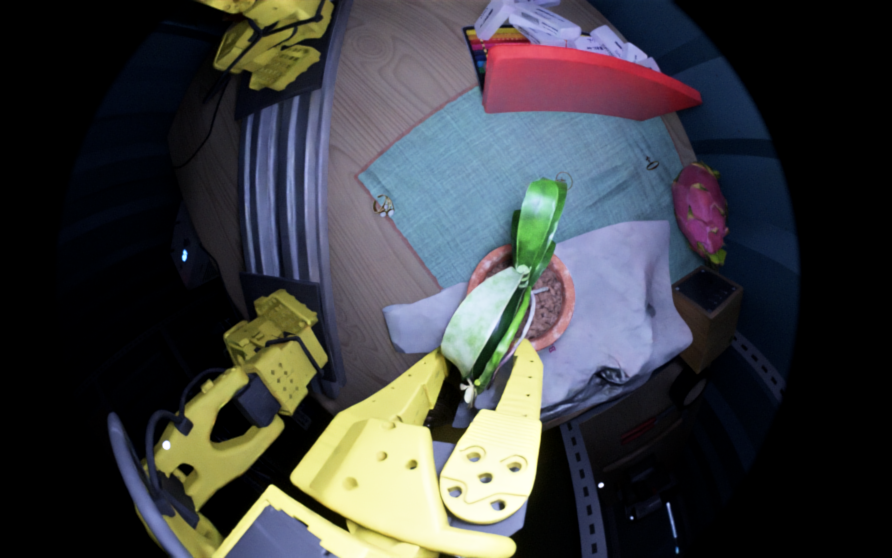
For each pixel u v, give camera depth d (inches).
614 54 3.28
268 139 7.85
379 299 10.48
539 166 7.36
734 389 5.36
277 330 8.99
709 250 3.88
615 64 2.43
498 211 8.27
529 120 6.77
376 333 11.19
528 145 7.16
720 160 4.19
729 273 6.28
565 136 6.69
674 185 5.22
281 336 9.84
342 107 7.65
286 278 9.03
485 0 4.57
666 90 2.27
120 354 14.07
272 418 5.30
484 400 7.96
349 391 13.28
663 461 15.43
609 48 3.21
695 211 4.21
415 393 3.34
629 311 7.14
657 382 11.12
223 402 4.08
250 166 7.56
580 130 6.44
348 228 9.54
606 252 7.53
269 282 9.13
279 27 3.14
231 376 4.56
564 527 31.12
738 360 5.38
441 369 4.27
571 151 6.86
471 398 3.92
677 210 5.31
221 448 3.58
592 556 3.69
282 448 49.50
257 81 5.23
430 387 3.69
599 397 10.30
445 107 7.15
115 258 13.17
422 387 3.56
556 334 5.29
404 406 3.04
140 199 14.45
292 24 3.04
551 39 3.66
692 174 4.13
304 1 2.39
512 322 3.46
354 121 7.84
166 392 28.71
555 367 8.45
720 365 8.17
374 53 6.50
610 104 4.62
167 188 19.30
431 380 3.75
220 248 11.47
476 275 6.39
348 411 2.88
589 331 8.34
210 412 3.61
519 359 3.61
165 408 25.59
